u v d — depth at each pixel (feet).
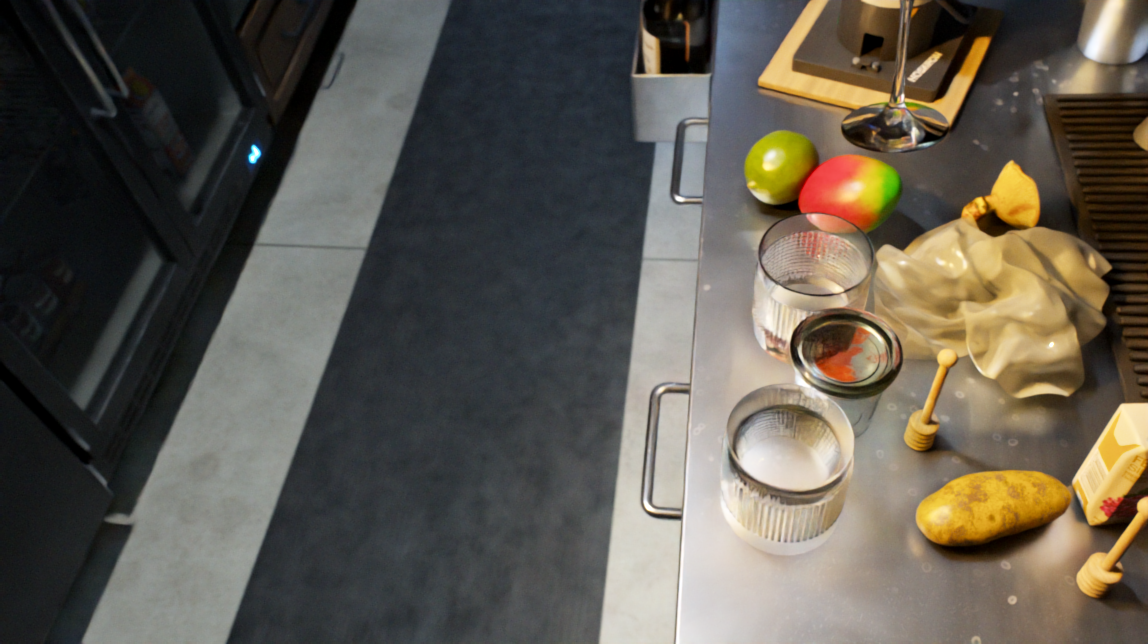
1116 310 2.509
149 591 5.526
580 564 5.319
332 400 6.181
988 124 3.007
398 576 5.395
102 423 5.419
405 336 6.442
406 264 6.845
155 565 5.622
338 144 7.752
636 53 4.293
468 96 7.929
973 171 2.893
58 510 5.080
